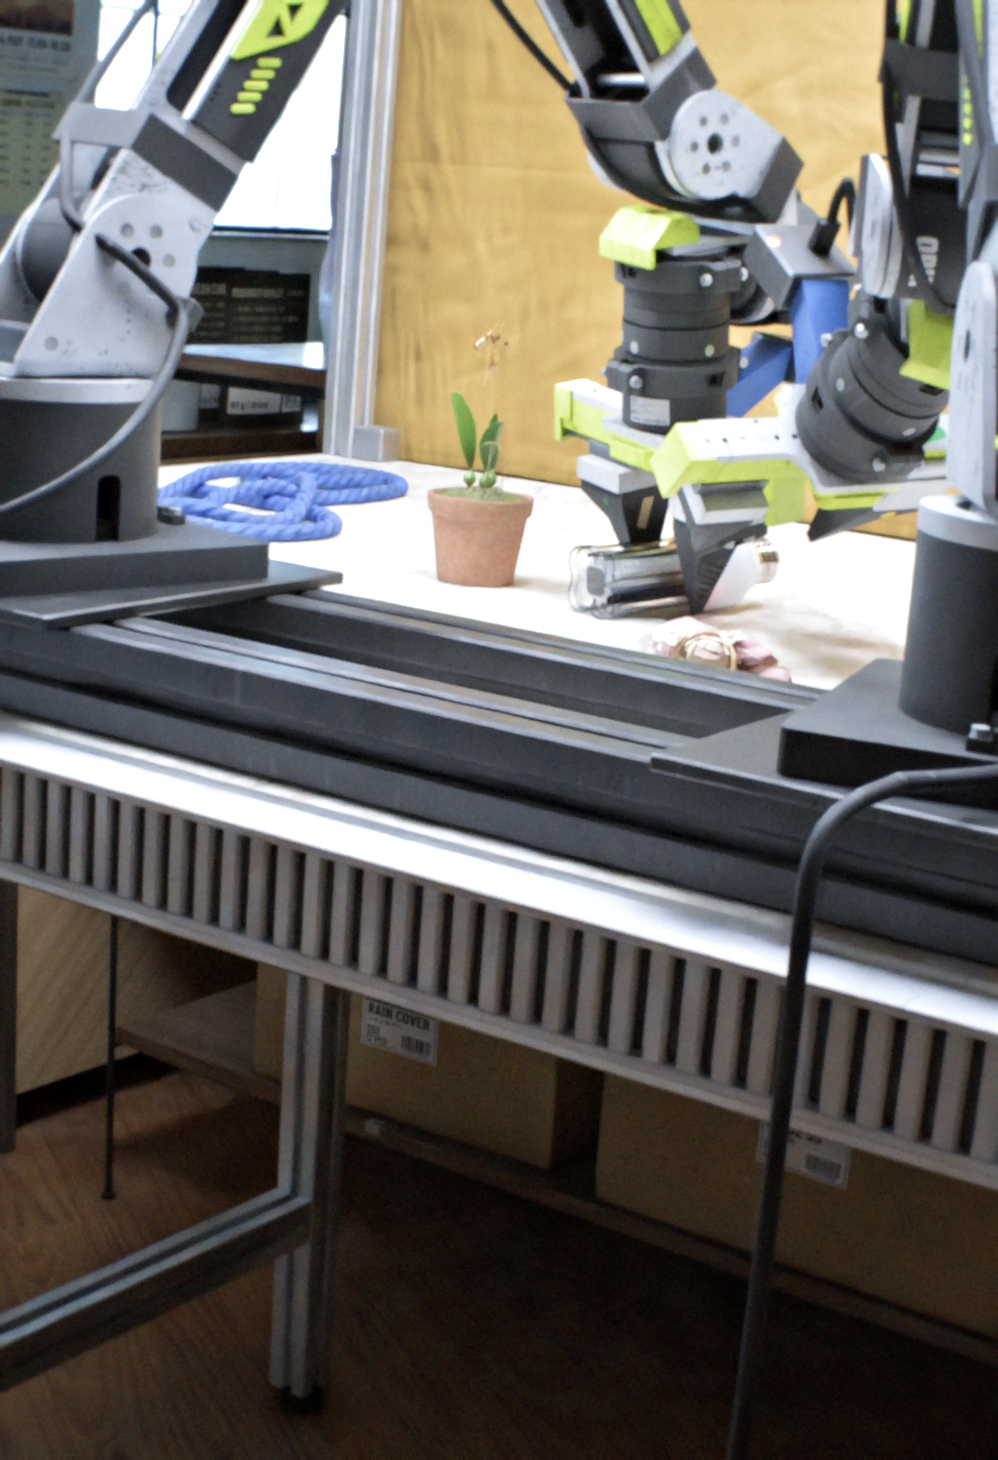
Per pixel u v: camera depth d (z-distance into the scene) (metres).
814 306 1.102
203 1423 2.016
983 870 0.679
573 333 1.772
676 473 1.077
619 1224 2.061
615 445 1.204
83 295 0.935
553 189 1.762
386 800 0.805
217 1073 2.337
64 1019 2.584
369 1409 2.066
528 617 1.204
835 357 1.068
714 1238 2.014
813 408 1.073
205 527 1.019
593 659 0.895
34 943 2.521
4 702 0.909
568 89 1.146
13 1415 1.997
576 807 0.767
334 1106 1.989
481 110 1.782
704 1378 2.169
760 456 1.084
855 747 0.696
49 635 0.888
